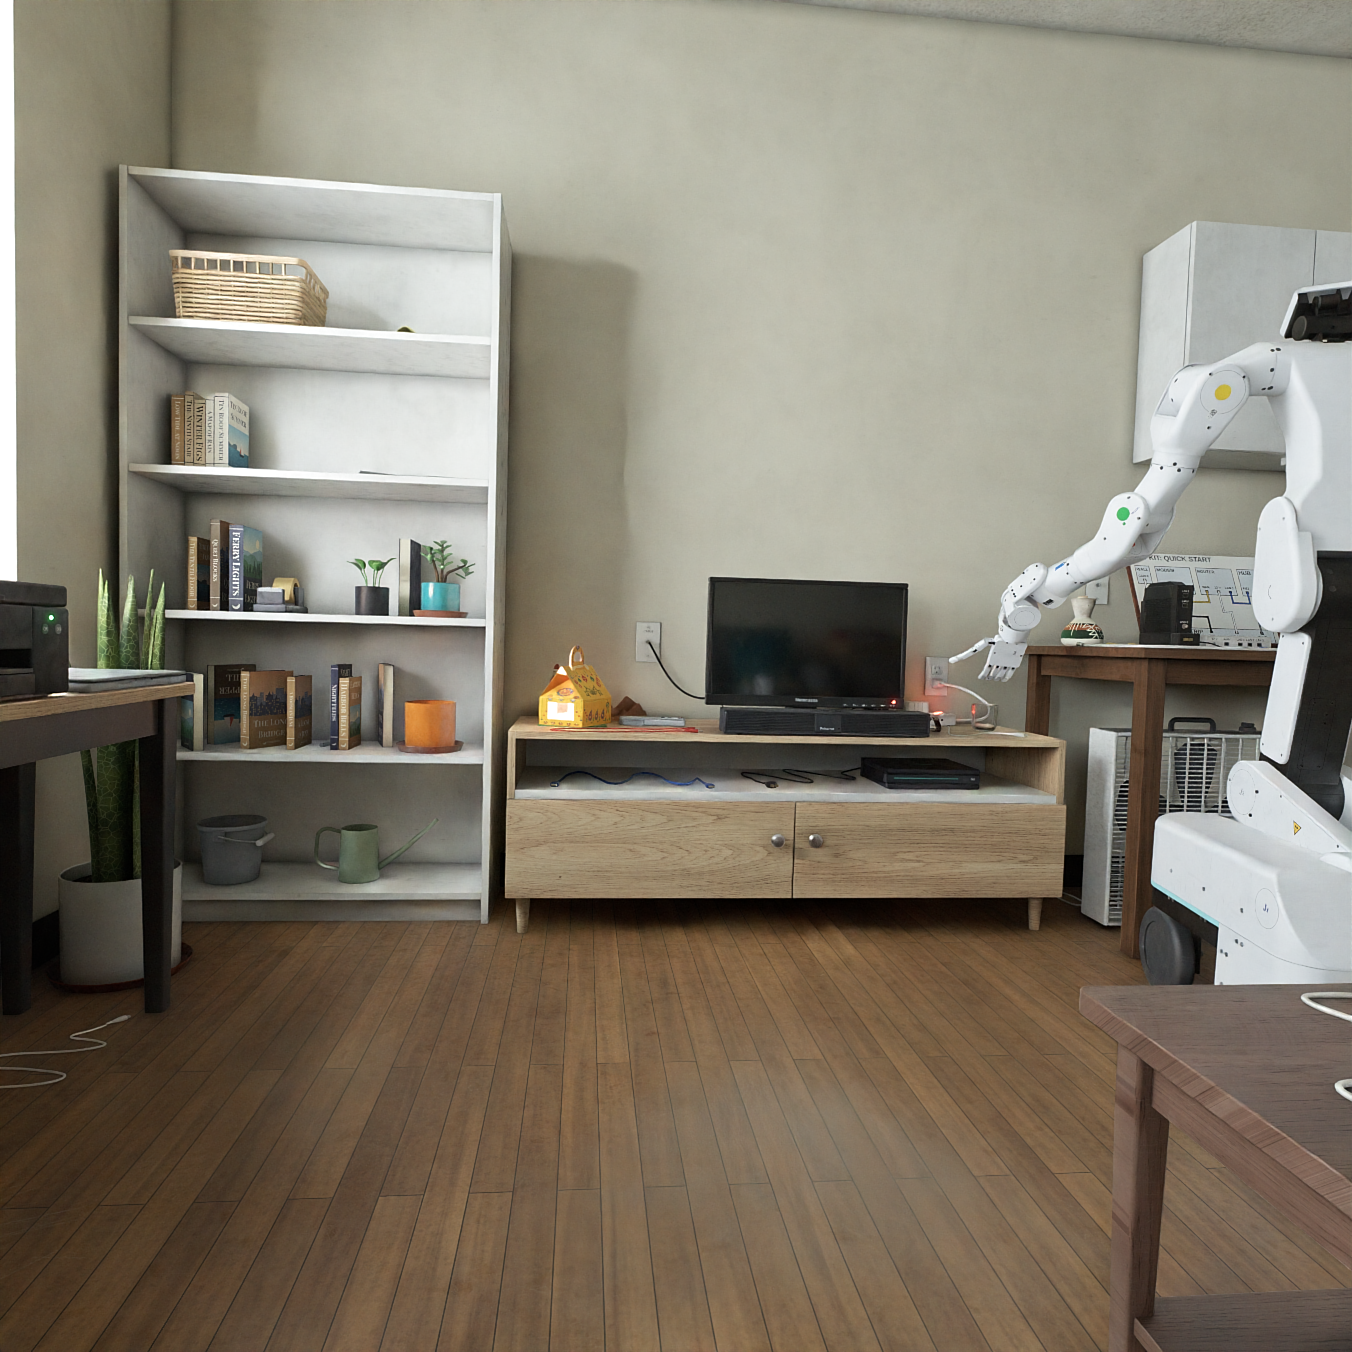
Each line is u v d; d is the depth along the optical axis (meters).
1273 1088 0.602
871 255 2.478
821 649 2.310
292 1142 1.205
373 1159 1.172
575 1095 1.350
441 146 2.352
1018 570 2.564
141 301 2.062
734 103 2.421
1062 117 2.512
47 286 1.780
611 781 2.197
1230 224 2.345
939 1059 1.501
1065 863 2.619
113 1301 0.913
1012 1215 1.092
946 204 2.492
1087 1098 1.383
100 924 1.685
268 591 2.086
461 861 2.423
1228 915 1.514
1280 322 2.372
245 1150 1.184
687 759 2.468
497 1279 0.959
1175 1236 1.061
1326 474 1.625
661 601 2.468
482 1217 1.061
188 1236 1.014
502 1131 1.246
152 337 2.097
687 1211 1.082
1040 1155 1.223
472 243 2.295
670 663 2.479
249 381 2.309
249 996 1.681
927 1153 1.221
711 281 2.438
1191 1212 1.107
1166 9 2.409
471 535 2.383
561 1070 1.427
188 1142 1.199
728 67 2.415
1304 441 1.668
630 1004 1.692
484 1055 1.470
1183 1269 1.004
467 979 1.793
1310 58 2.575
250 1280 0.948
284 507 2.333
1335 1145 0.534
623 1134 1.247
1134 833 2.024
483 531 2.386
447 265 2.343
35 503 1.758
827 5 2.428
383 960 1.885
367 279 2.325
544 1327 0.894
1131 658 2.072
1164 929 1.781
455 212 2.129
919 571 2.536
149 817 1.575
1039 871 2.149
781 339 2.465
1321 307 1.698
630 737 2.055
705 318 2.442
